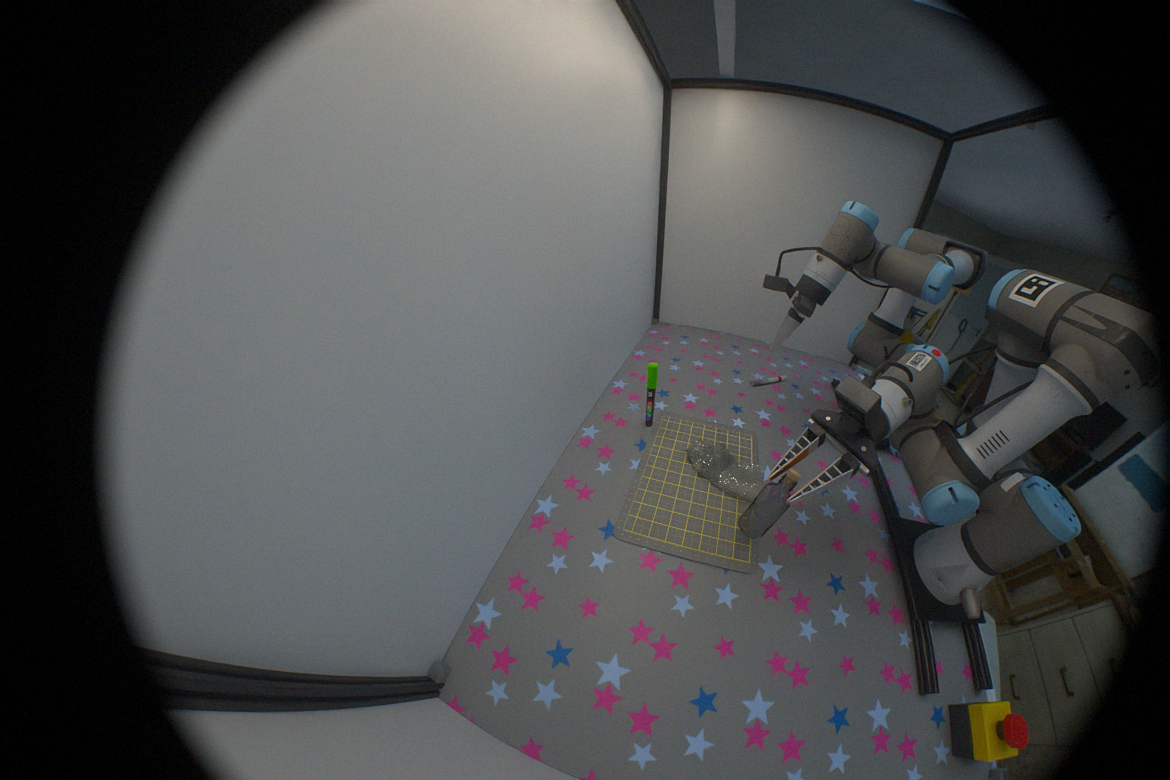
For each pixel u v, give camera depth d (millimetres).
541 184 214
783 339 418
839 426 249
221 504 52
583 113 212
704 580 311
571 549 340
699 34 596
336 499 118
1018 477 154
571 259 323
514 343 270
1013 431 118
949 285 208
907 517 352
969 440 162
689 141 475
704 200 586
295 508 91
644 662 243
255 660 54
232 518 57
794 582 300
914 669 189
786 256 622
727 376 657
